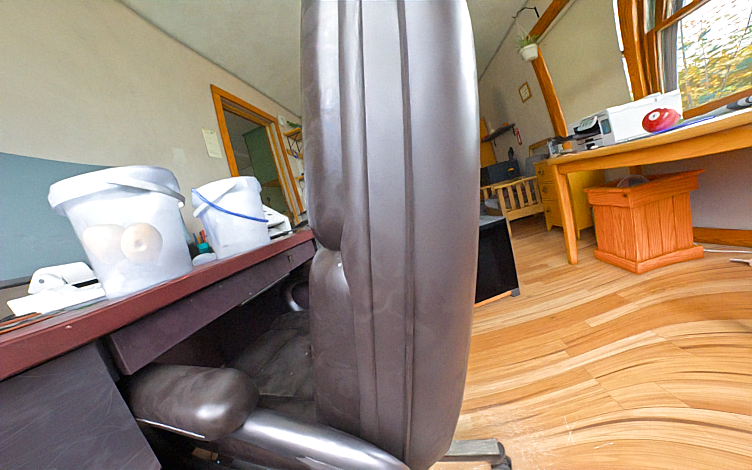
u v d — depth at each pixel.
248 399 0.208
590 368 0.667
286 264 0.646
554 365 0.759
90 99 0.775
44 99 0.672
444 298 0.179
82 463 0.171
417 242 0.171
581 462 0.434
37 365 0.168
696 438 0.432
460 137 0.166
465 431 0.644
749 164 0.891
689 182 0.901
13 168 0.464
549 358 0.803
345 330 0.202
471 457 0.466
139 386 0.222
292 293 0.907
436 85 0.152
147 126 1.031
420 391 0.195
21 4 0.719
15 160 0.471
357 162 0.167
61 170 0.523
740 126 0.503
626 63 1.230
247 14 1.325
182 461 0.301
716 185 0.969
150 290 0.262
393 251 0.175
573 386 0.635
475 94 0.183
